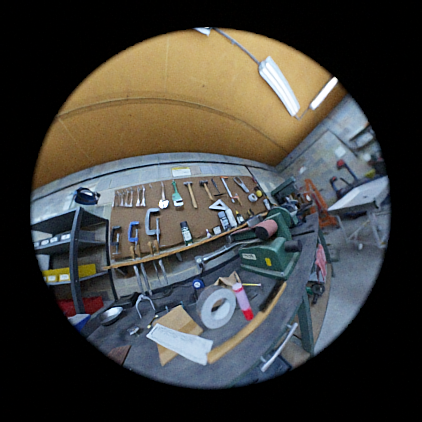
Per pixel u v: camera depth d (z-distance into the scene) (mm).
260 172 1740
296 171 1939
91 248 331
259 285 263
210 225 764
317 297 242
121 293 305
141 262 378
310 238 340
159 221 636
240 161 1628
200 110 677
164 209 693
